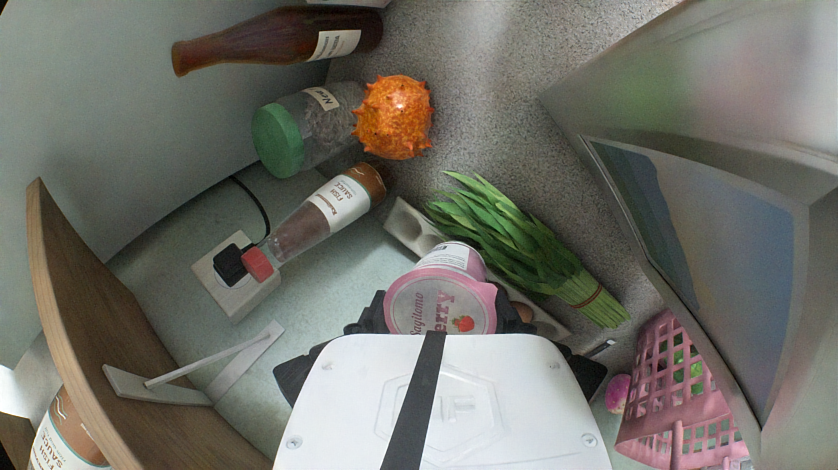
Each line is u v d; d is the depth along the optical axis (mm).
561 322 369
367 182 321
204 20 134
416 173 343
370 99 229
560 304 351
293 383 97
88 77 61
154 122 153
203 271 236
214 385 195
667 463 203
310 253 353
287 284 312
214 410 177
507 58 217
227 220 315
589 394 91
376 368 86
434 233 350
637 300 286
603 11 153
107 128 104
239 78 220
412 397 69
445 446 57
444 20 219
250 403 209
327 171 425
